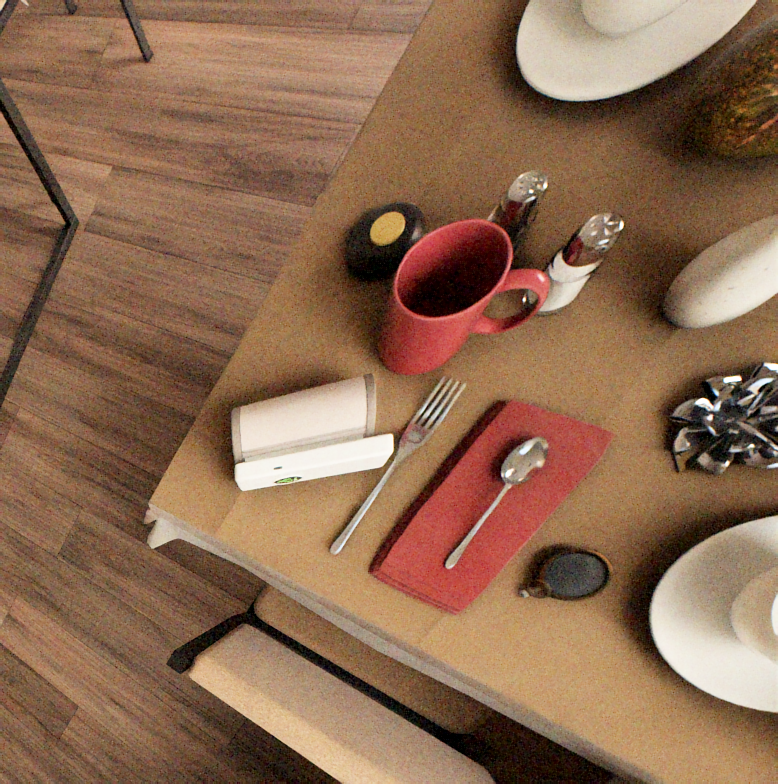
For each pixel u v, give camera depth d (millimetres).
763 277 322
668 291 371
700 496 380
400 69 467
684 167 380
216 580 1291
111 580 1439
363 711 544
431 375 461
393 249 455
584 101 406
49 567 1543
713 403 376
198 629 1317
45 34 1502
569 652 419
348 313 492
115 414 1420
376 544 486
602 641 409
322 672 618
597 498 408
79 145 1455
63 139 1481
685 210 380
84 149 1447
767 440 364
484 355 442
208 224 1278
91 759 1487
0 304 1610
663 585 378
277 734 451
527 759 996
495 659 443
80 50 1445
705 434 373
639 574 398
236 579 1266
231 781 1285
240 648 555
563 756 969
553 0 404
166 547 1355
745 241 320
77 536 1491
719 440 372
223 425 555
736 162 367
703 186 376
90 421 1460
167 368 1341
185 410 1320
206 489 566
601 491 407
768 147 343
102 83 1414
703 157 375
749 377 367
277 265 1200
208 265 1281
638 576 398
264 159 1208
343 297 494
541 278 364
